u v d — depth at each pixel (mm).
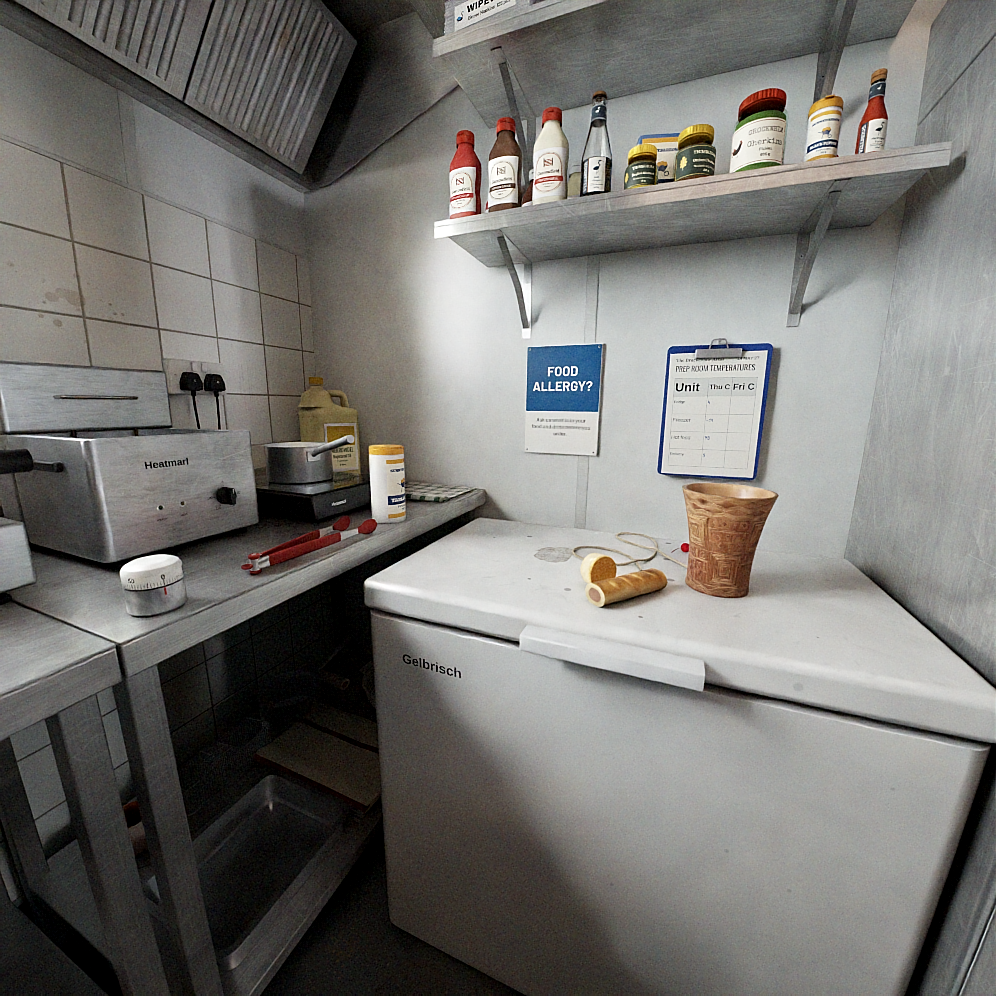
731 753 561
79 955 867
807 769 528
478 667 692
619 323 1104
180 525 716
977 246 581
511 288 1193
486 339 1249
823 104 667
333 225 1374
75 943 887
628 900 666
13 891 858
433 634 715
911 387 727
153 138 986
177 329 1076
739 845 580
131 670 459
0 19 725
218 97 1025
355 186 1318
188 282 1089
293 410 1437
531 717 671
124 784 1048
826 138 673
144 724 504
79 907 789
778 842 558
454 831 784
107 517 618
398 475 913
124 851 492
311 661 1615
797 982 584
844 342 933
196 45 934
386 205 1290
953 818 476
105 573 630
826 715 513
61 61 820
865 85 838
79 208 871
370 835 964
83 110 862
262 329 1302
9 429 680
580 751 649
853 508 916
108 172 914
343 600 1630
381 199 1293
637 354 1101
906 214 786
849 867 529
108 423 807
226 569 654
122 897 493
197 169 1085
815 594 704
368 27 1187
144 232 986
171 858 545
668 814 612
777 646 547
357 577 1617
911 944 517
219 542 783
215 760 1147
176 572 519
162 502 686
